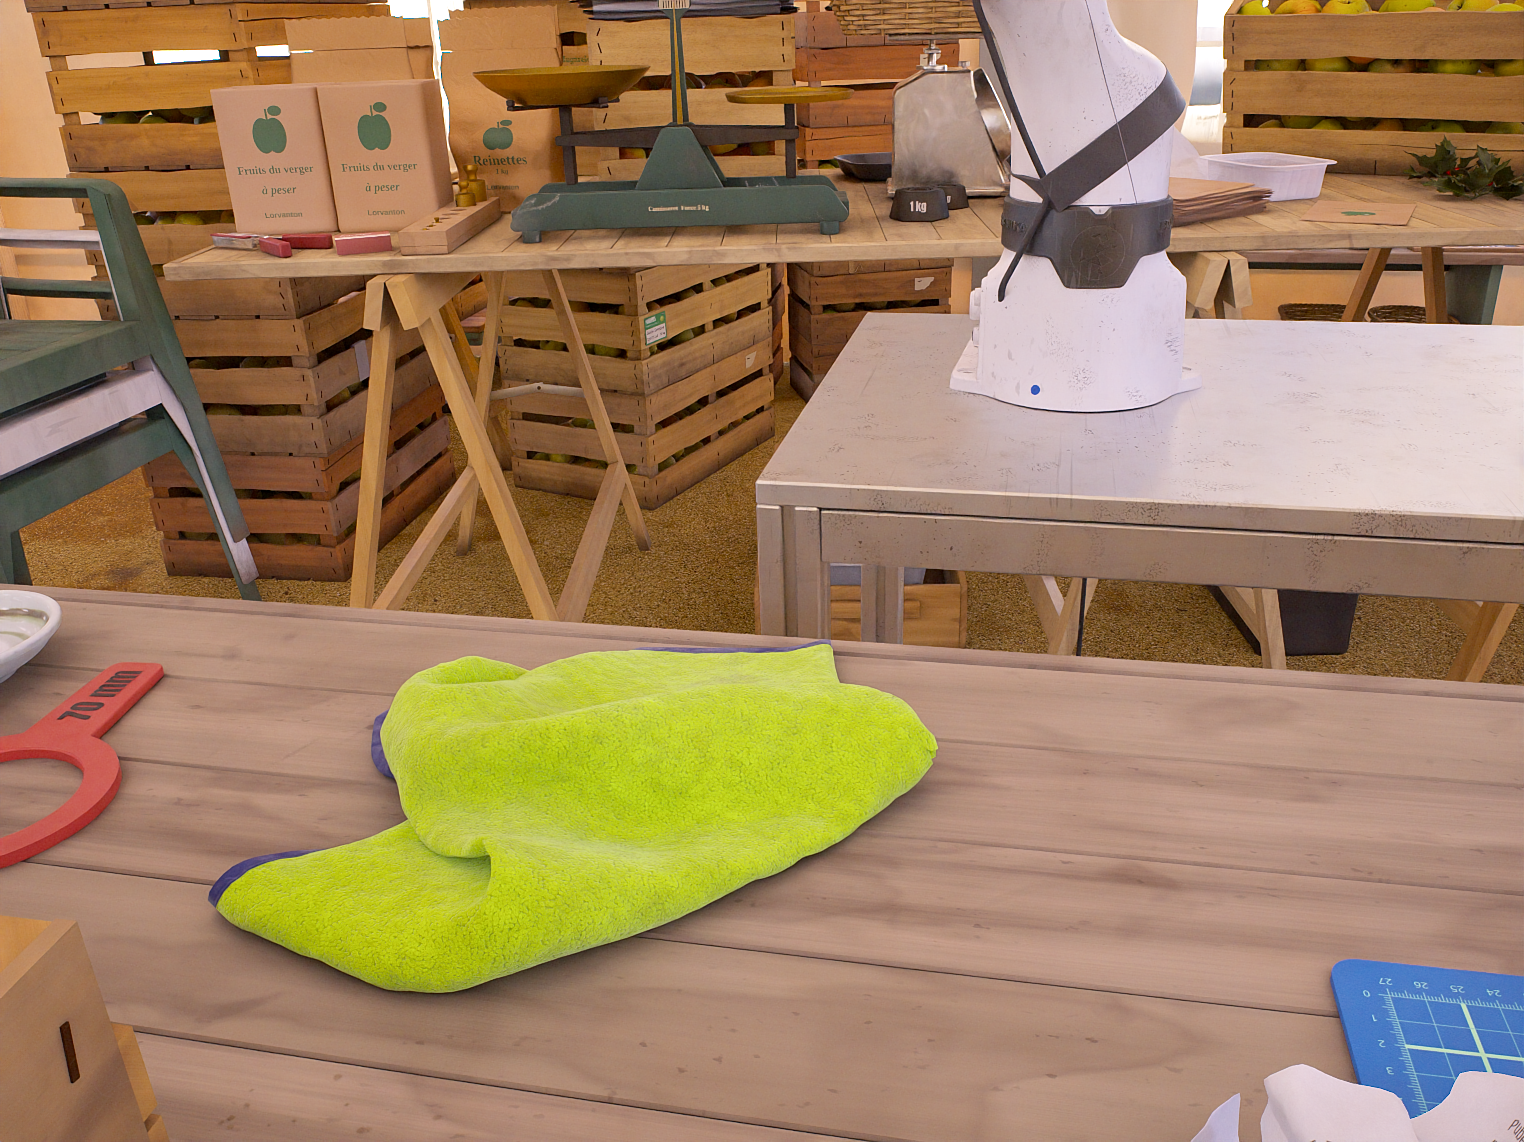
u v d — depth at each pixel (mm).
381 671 572
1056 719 516
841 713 465
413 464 2832
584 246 1631
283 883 405
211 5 2110
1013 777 478
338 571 2530
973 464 792
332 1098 344
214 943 404
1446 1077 334
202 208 2249
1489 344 1027
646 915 395
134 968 394
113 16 2143
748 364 3137
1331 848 432
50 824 459
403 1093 345
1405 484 738
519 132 1889
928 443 833
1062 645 1821
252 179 1786
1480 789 461
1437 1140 267
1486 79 1882
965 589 2090
